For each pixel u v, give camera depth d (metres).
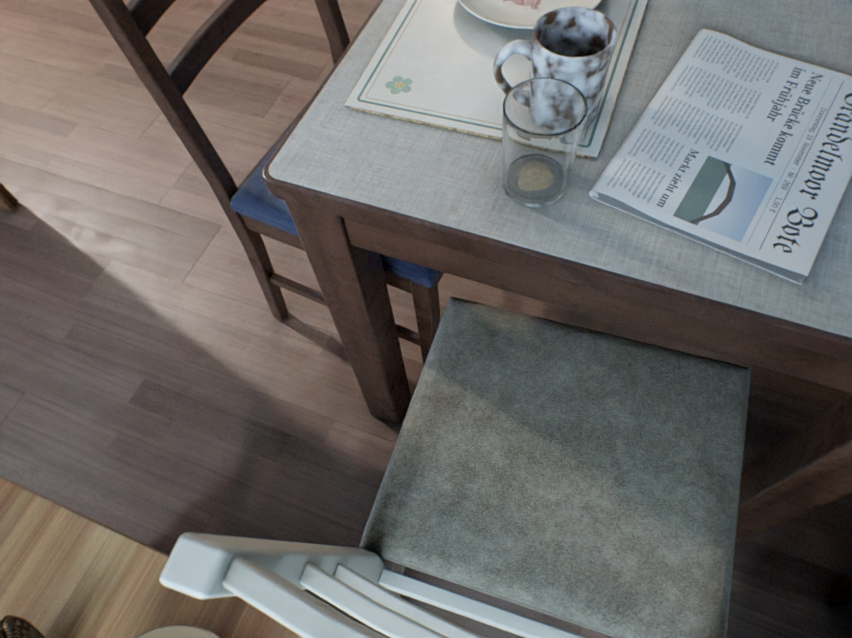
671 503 0.727
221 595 0.318
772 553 1.120
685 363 0.816
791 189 0.588
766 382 1.279
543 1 0.749
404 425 0.807
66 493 1.267
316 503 1.222
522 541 0.718
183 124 0.898
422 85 0.699
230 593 0.328
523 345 0.842
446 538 0.727
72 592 0.768
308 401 1.330
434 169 0.642
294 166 0.657
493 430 0.785
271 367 1.377
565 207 0.605
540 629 0.707
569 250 0.580
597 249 0.579
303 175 0.650
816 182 0.590
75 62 1.957
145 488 1.261
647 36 0.719
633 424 0.776
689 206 0.587
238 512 1.224
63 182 1.702
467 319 0.868
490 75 0.700
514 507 0.738
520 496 0.744
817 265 0.554
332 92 0.710
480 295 1.431
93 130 1.796
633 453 0.759
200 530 1.212
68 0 2.126
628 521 0.722
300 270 1.501
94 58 1.960
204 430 1.314
